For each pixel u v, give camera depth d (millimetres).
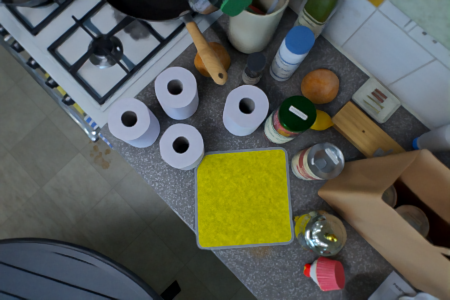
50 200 1535
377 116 656
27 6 681
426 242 393
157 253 1489
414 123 656
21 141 1586
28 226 1515
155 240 1499
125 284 786
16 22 727
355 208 512
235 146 652
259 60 570
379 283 604
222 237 619
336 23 634
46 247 800
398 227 428
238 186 635
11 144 1584
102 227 1511
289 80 675
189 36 721
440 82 548
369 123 639
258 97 565
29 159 1570
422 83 581
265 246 618
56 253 800
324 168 537
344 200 524
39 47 716
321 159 539
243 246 615
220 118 662
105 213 1522
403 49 555
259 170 640
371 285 604
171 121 662
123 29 725
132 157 650
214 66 527
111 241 1500
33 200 1536
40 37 720
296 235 577
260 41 624
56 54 701
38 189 1545
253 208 627
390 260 592
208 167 642
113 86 686
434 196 478
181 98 566
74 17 686
